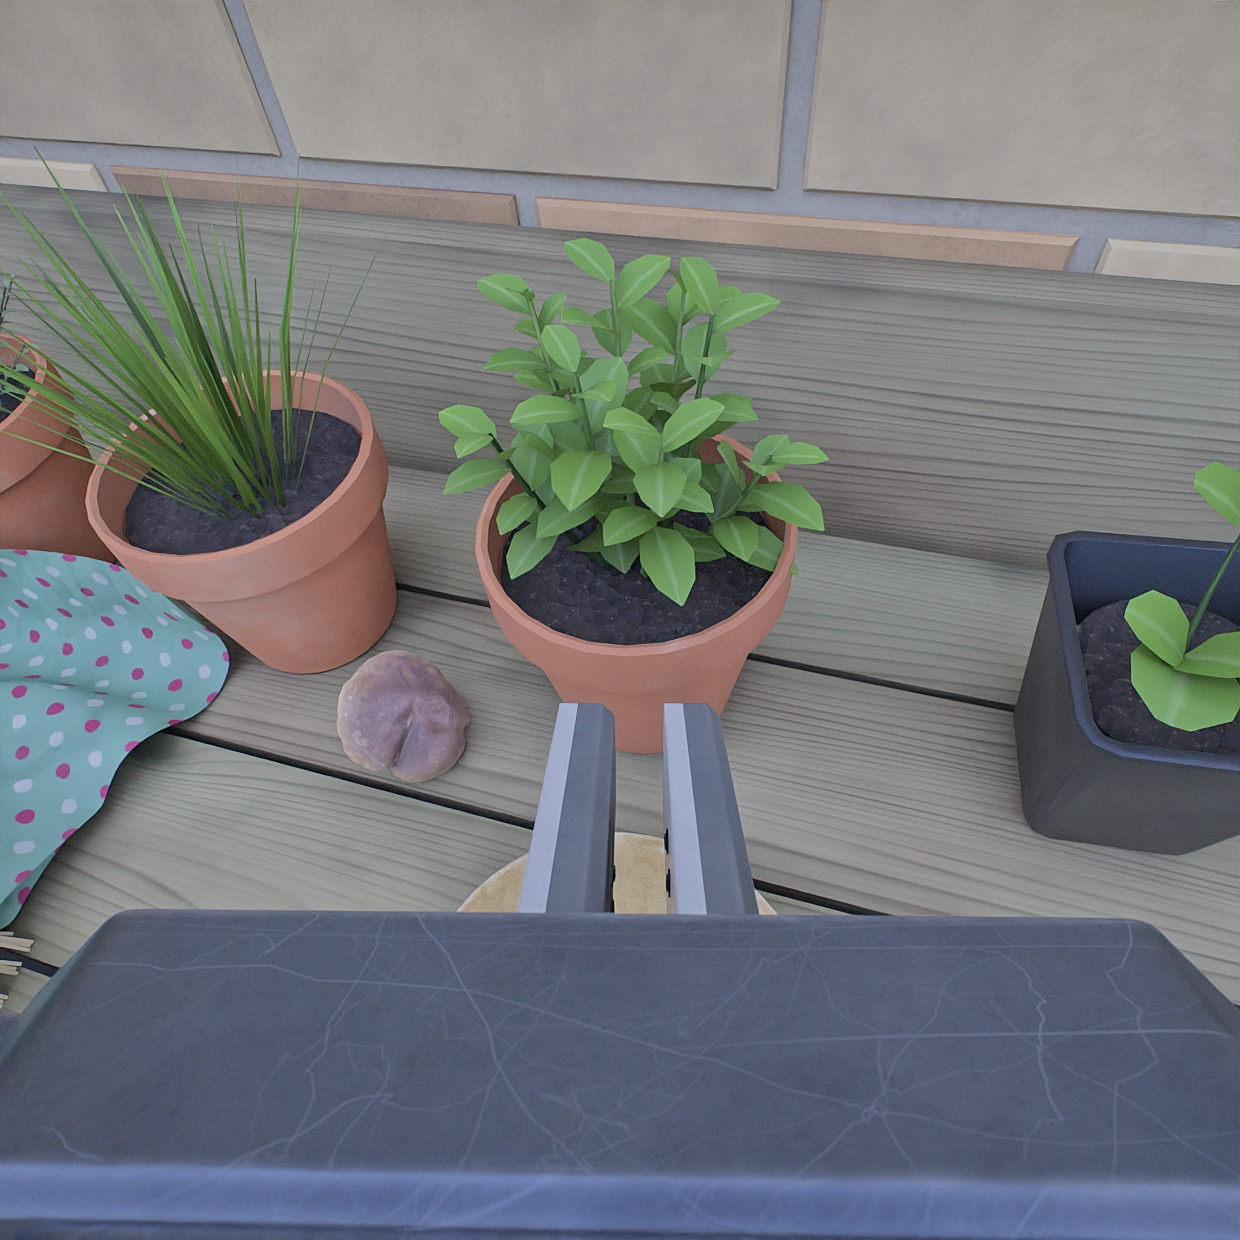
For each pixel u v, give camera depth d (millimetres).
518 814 341
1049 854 315
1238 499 245
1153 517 356
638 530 239
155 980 66
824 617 390
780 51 280
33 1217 52
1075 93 266
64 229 408
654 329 269
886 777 339
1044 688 296
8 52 367
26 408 362
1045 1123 55
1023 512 374
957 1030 61
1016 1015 62
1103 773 255
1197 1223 50
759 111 296
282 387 334
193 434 311
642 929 70
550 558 307
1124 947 67
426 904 321
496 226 358
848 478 388
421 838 338
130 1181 53
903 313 316
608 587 297
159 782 362
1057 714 277
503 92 317
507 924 70
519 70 309
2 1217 52
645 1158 53
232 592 310
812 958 67
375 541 357
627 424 208
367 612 376
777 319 334
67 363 492
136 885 334
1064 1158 53
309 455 356
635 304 270
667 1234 51
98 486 326
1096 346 304
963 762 340
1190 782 250
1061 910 302
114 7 336
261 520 334
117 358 291
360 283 381
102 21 343
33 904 333
